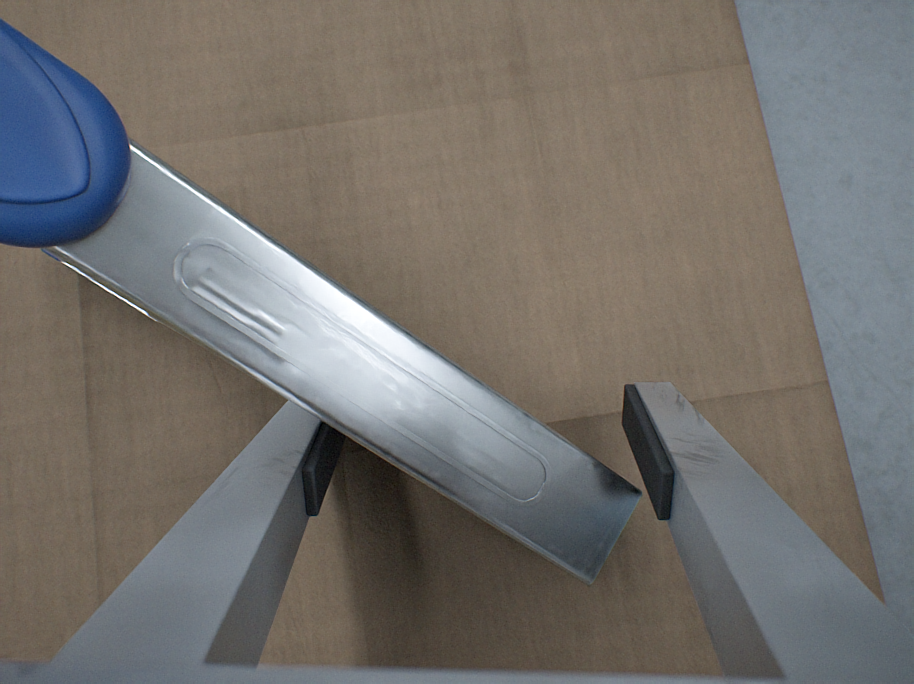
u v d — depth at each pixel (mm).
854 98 169
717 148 163
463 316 156
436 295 157
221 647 80
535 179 162
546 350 155
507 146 163
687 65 167
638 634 145
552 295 157
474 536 148
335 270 158
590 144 163
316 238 159
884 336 159
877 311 160
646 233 160
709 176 162
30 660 144
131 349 155
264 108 165
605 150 163
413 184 162
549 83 166
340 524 148
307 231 160
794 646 75
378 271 158
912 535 151
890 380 157
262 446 119
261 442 121
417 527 148
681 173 162
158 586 86
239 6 169
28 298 157
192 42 168
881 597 146
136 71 166
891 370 157
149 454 151
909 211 164
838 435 152
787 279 158
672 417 126
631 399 135
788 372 154
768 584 84
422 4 170
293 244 159
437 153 163
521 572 147
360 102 165
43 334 155
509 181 162
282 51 167
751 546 91
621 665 144
